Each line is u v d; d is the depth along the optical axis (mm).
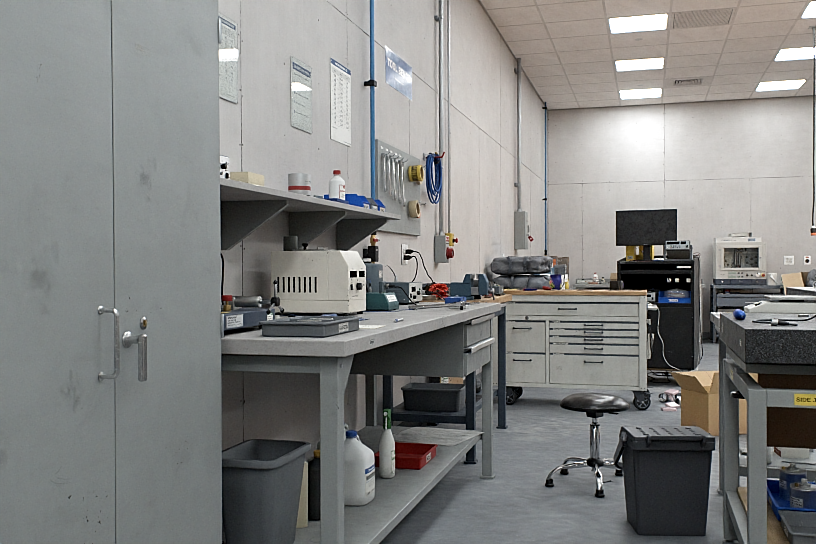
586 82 11521
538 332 6675
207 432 2101
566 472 4497
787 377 3370
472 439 4225
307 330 2279
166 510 1923
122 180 1762
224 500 2478
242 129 3323
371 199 4175
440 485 4286
